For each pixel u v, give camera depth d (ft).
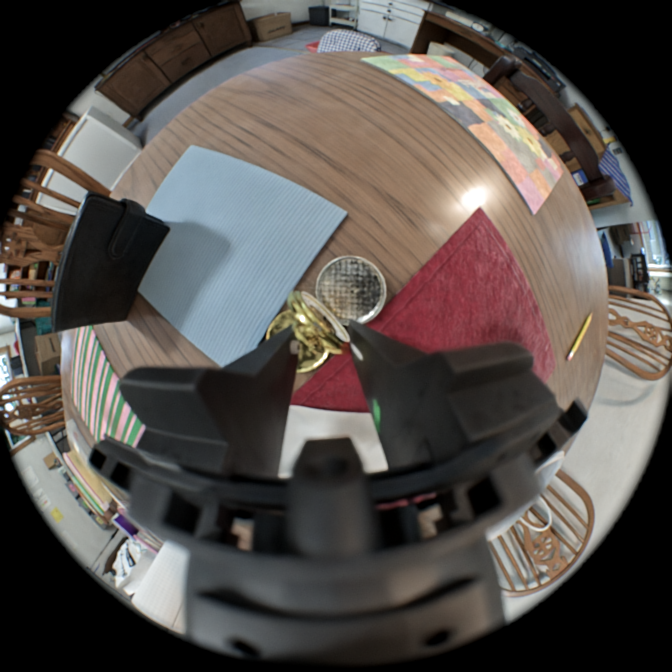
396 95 0.372
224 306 0.465
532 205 0.413
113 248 0.273
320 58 0.322
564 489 0.756
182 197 0.417
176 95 1.945
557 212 0.417
